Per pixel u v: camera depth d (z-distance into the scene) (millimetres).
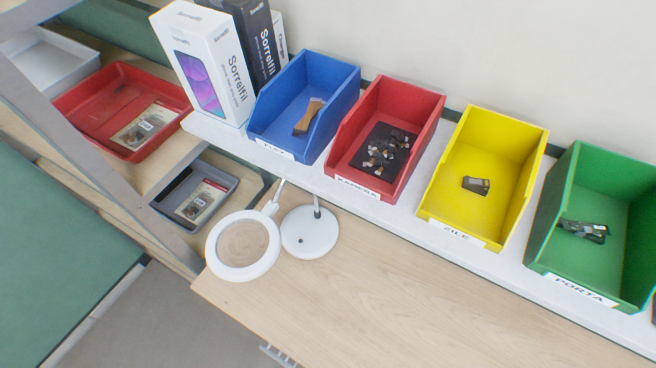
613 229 416
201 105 513
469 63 452
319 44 565
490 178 465
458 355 757
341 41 536
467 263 403
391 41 489
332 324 802
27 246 1274
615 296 370
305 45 583
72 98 794
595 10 340
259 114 497
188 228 989
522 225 427
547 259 396
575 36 366
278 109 537
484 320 798
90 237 1499
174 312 1740
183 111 738
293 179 483
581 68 386
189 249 857
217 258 596
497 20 395
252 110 481
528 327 787
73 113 797
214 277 876
